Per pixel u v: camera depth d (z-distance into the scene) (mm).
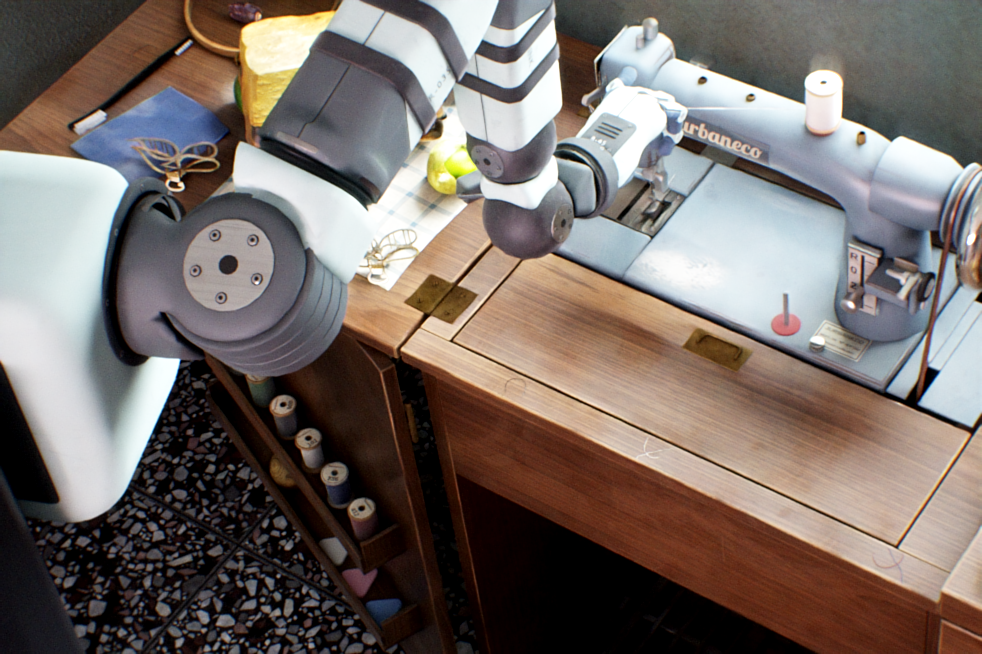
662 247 2060
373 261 2099
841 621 1924
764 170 2123
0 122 2668
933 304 1856
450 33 1375
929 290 1825
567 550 2498
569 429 1934
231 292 1318
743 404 1931
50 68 2707
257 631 2746
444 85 1401
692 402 1938
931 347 1946
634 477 1968
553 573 2489
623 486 1991
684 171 2125
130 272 1334
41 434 1366
